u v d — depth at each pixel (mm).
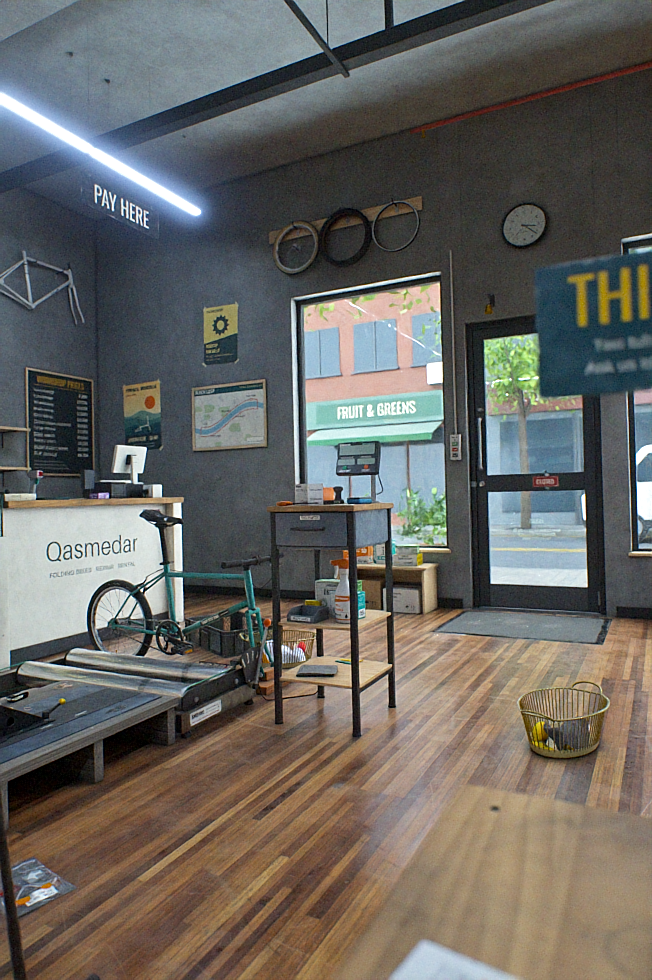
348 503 2699
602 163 4783
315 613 2785
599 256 4793
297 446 6017
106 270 7037
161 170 6059
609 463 4762
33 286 6385
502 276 5115
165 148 5677
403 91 4947
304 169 5925
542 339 638
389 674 2873
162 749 2447
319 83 4826
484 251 5180
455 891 523
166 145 5628
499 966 437
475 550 5271
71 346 6785
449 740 2469
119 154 5754
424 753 2352
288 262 6000
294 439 5972
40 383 6412
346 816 1903
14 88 4779
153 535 4832
